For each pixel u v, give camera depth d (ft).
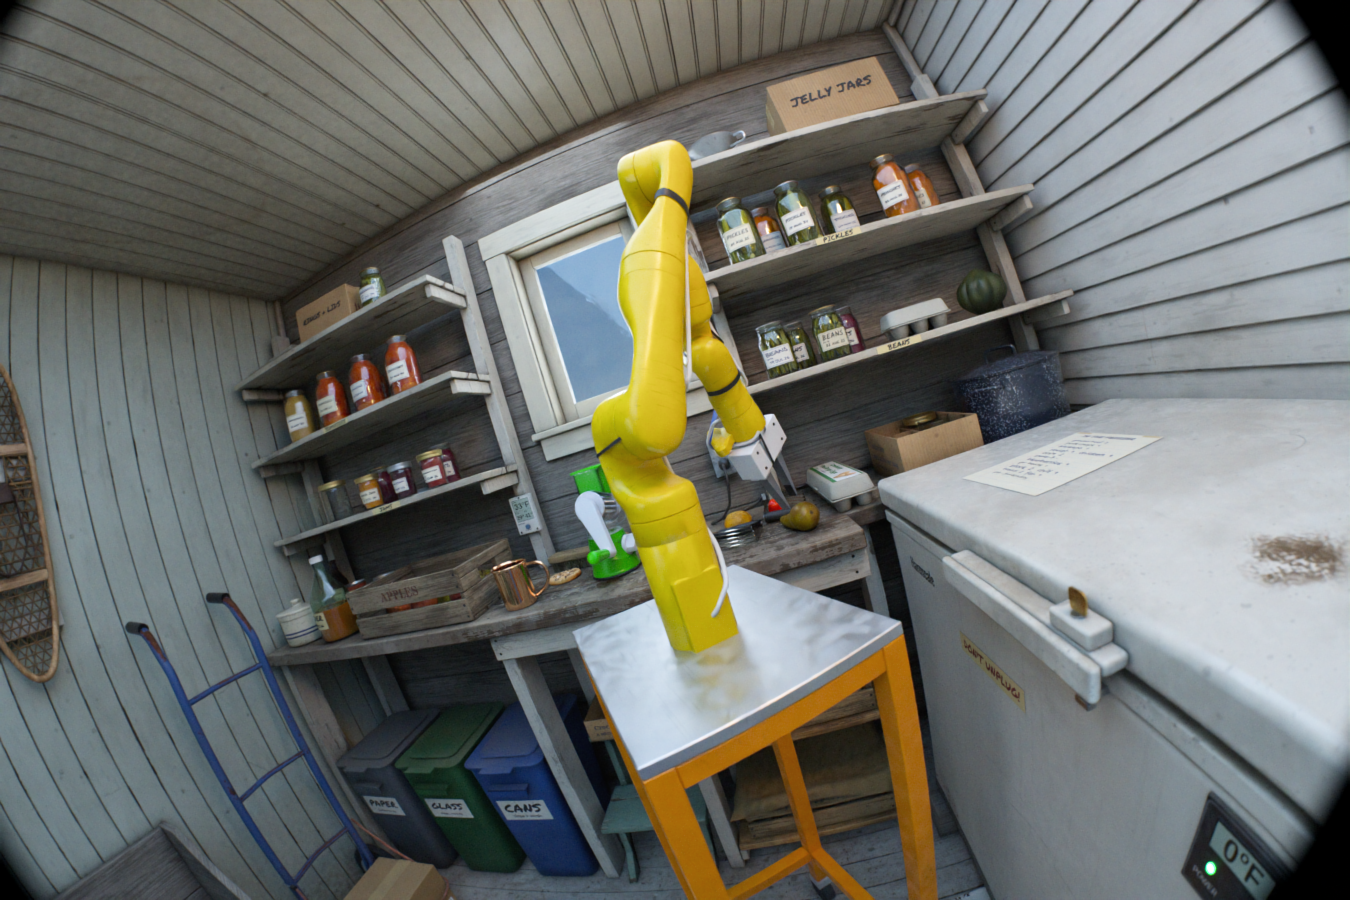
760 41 3.846
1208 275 1.730
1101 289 2.745
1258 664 0.457
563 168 4.533
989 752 1.896
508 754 3.576
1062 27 1.939
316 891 3.056
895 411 4.194
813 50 4.018
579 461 4.720
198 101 2.151
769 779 3.555
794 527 3.192
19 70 0.852
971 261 3.955
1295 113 0.722
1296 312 1.166
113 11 1.114
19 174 1.442
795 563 2.862
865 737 3.562
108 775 1.896
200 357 4.016
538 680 3.587
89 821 1.531
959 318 4.028
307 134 3.052
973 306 3.333
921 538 2.423
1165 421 1.822
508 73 3.392
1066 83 2.206
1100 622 0.908
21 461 1.949
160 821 2.109
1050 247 3.162
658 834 2.332
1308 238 0.955
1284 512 0.723
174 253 3.391
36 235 1.992
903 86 3.902
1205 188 1.522
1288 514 0.704
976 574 1.558
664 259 1.943
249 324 4.771
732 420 2.757
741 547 3.281
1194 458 1.319
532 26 2.970
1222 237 1.532
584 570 4.012
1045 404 2.968
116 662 2.389
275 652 3.821
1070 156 2.524
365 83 2.854
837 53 3.980
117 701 2.264
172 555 3.240
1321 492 0.649
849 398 4.260
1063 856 1.124
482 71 3.265
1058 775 1.212
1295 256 1.074
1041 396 2.970
